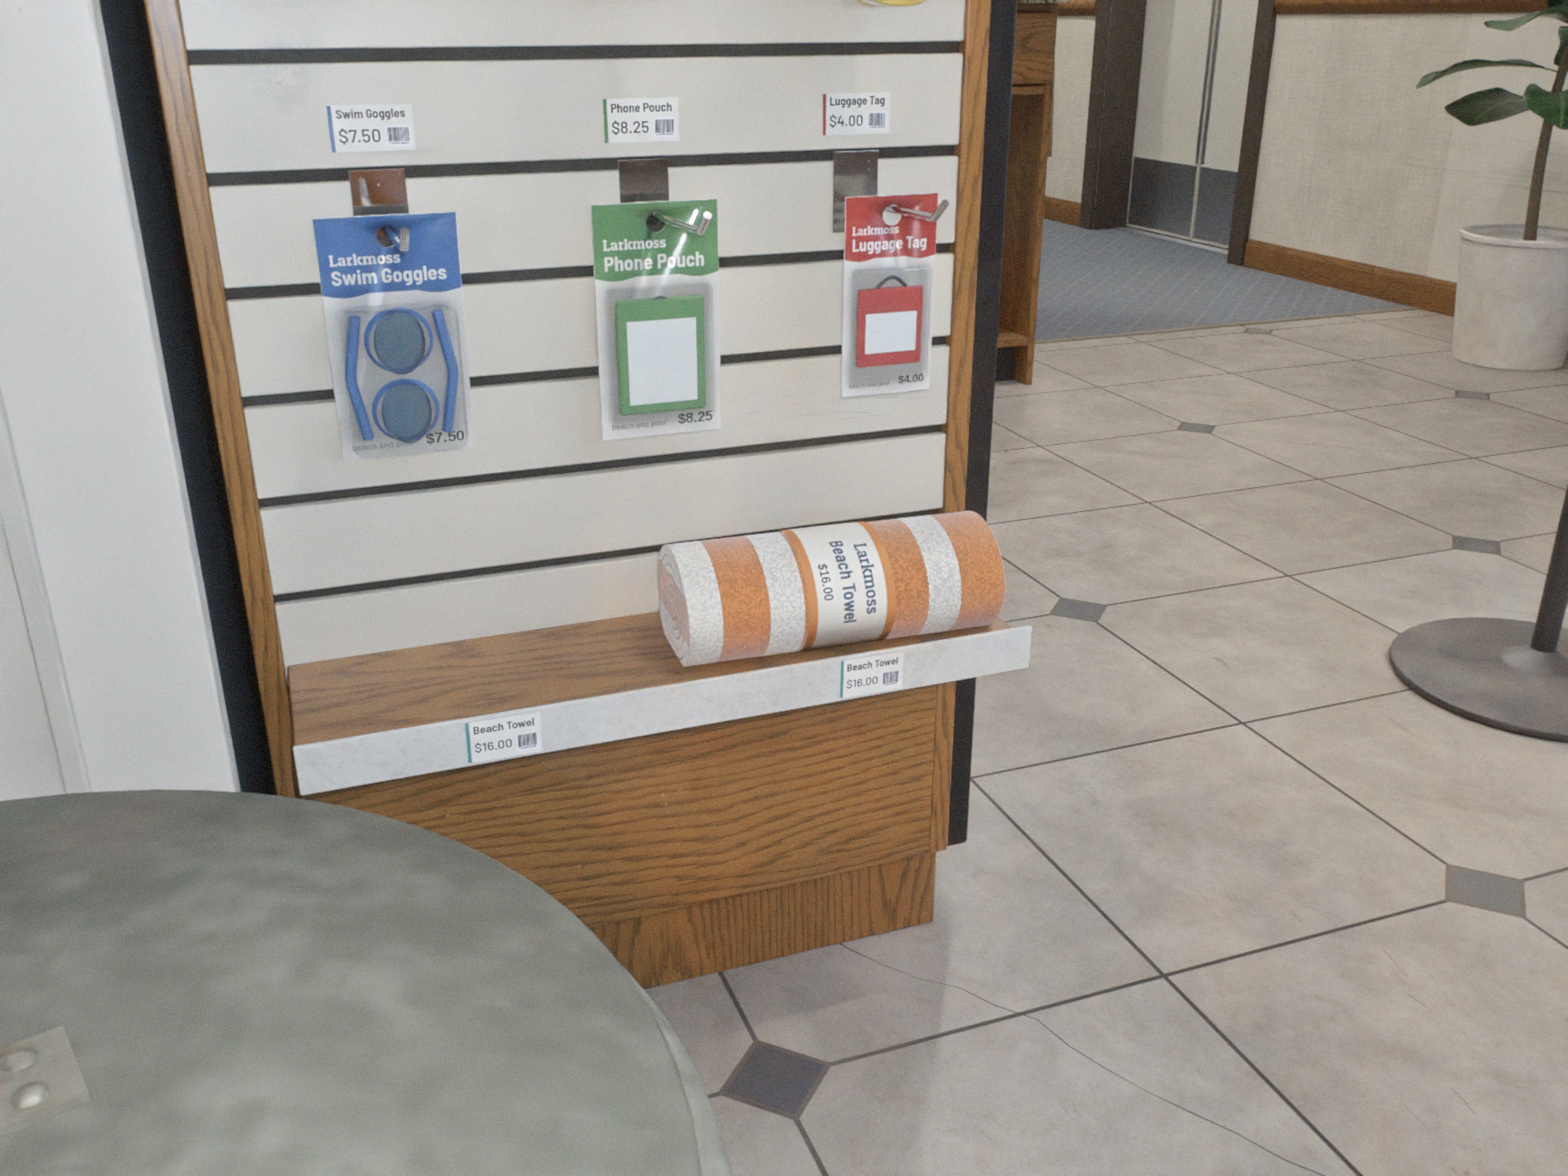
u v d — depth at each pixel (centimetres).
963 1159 111.3
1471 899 143.5
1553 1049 122.8
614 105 98.6
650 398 104.0
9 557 78.2
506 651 107.3
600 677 103.0
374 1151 30.6
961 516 110.4
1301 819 158.2
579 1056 34.8
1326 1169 110.2
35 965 36.1
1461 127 410.3
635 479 109.7
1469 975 132.3
